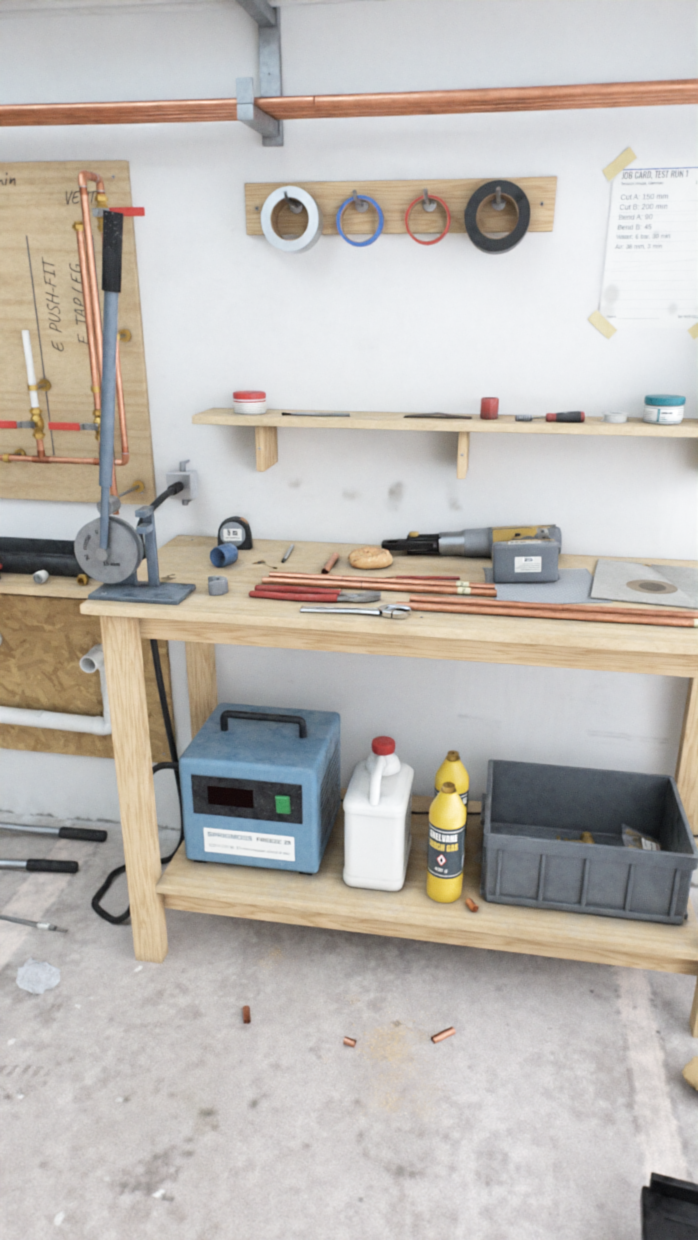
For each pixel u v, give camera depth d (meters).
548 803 2.024
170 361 1.946
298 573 1.745
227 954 1.958
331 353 1.877
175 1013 1.800
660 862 1.690
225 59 1.717
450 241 1.758
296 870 1.873
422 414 1.820
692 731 1.961
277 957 1.949
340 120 1.718
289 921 1.873
